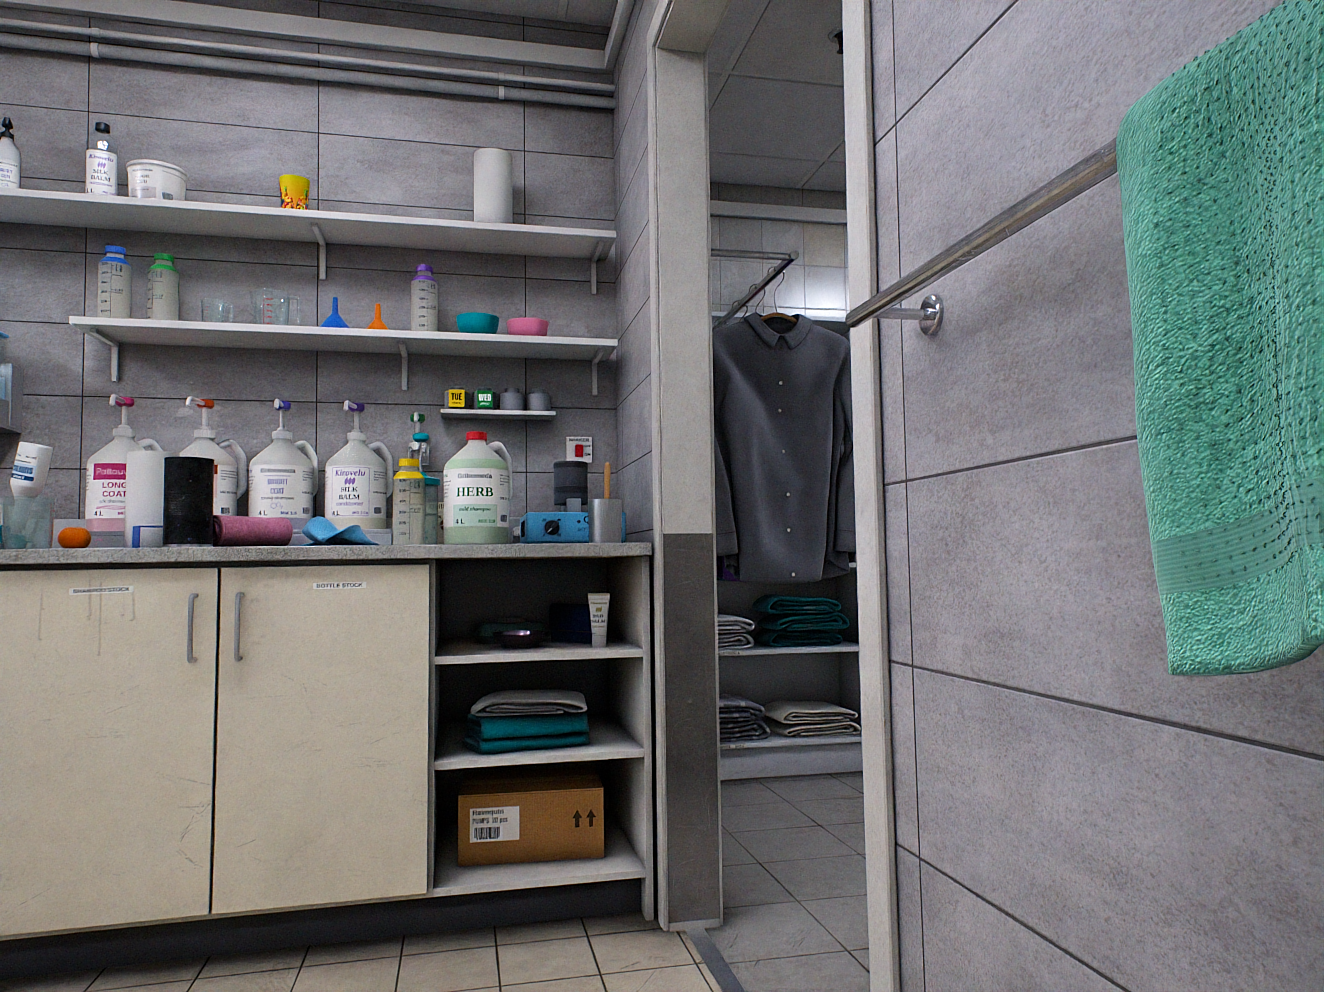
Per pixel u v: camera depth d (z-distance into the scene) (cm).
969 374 89.0
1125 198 53.5
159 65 267.6
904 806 101.9
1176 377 49.8
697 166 230.5
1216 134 48.9
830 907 229.6
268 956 206.6
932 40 96.3
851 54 113.2
